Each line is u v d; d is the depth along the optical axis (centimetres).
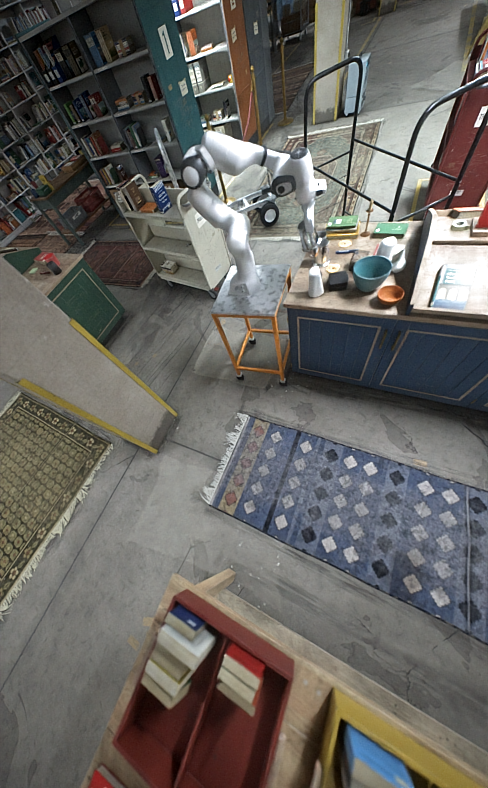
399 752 60.1
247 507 175.5
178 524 182.1
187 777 72.3
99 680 151.0
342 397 196.3
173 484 197.3
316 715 73.2
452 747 97.7
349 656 129.8
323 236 155.5
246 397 217.9
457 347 126.6
